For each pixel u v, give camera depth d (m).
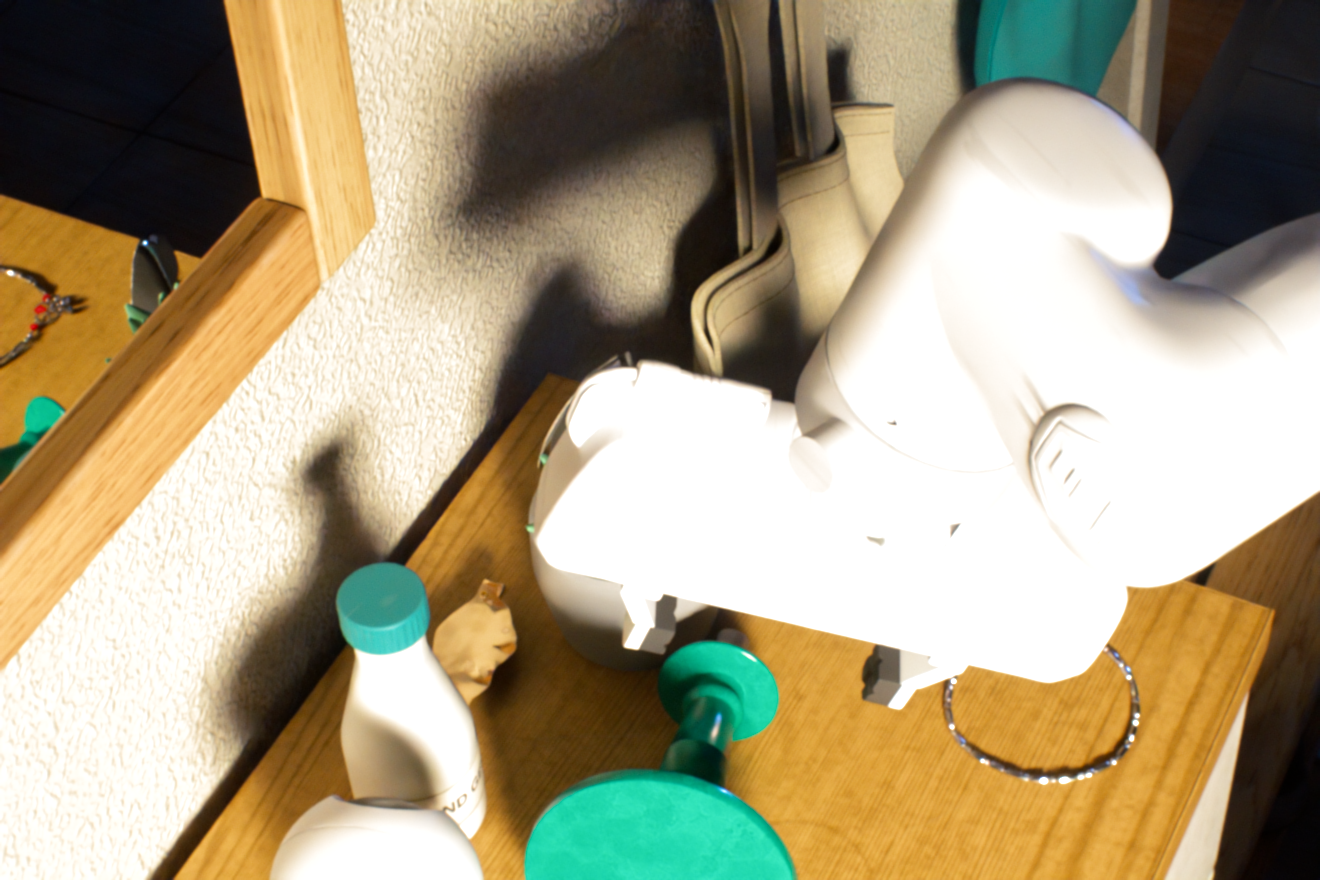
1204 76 2.856
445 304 1.122
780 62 1.403
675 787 0.912
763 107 1.227
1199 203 2.707
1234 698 1.052
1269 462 0.698
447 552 1.130
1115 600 0.855
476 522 1.141
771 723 1.056
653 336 1.354
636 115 1.247
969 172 0.722
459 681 1.066
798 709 1.060
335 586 1.107
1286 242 0.746
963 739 1.041
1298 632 1.718
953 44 1.681
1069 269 0.708
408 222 1.067
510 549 1.129
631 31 1.212
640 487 0.833
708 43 1.302
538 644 1.091
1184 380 0.687
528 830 1.025
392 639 0.933
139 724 0.988
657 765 1.044
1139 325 0.696
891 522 0.841
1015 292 0.715
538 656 1.087
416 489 1.151
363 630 0.930
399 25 1.009
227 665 1.039
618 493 0.836
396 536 1.147
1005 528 0.844
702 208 1.363
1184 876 1.098
